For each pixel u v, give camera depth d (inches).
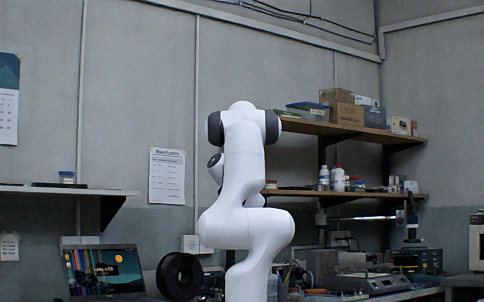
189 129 117.04
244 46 127.58
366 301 102.98
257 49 129.96
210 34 121.81
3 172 92.45
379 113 135.85
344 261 130.43
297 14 138.95
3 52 93.30
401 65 153.74
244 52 127.48
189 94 117.54
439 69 145.81
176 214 113.84
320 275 119.67
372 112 134.35
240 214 66.99
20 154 94.56
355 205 148.02
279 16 134.55
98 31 105.21
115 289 92.02
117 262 94.33
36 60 97.20
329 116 126.56
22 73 95.46
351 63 150.63
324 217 130.84
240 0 127.32
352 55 150.80
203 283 112.46
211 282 109.47
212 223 66.45
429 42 148.06
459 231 139.67
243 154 68.97
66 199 99.47
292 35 136.04
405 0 153.44
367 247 150.26
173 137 114.51
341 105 126.19
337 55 147.26
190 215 115.91
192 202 116.42
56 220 98.00
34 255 94.93
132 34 109.83
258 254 66.46
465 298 137.05
